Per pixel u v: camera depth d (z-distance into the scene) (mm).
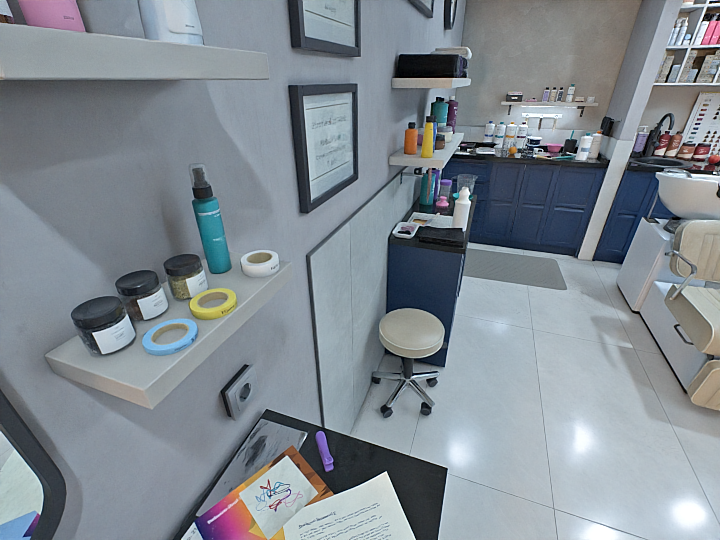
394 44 1386
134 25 420
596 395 1872
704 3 2519
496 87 3386
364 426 1707
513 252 3421
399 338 1586
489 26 3187
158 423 555
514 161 3076
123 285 414
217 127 572
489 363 2084
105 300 386
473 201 2290
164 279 521
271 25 659
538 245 3410
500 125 3386
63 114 366
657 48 2454
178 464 613
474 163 3230
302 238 915
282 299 867
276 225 787
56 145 364
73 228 392
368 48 1135
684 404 1819
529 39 3133
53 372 397
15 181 337
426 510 648
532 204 3221
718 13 2501
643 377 1984
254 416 831
